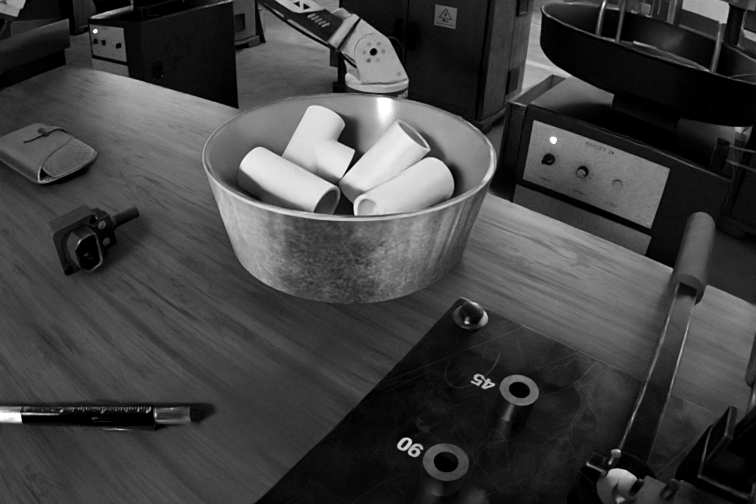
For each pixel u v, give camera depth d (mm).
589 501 190
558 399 269
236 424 265
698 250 324
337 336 320
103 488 224
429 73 2504
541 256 392
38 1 3047
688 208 1039
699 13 6708
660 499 181
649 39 1363
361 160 401
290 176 359
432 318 335
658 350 260
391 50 736
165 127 564
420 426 255
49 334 305
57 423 245
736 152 1839
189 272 362
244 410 272
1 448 232
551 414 261
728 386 285
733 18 1735
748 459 179
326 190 353
